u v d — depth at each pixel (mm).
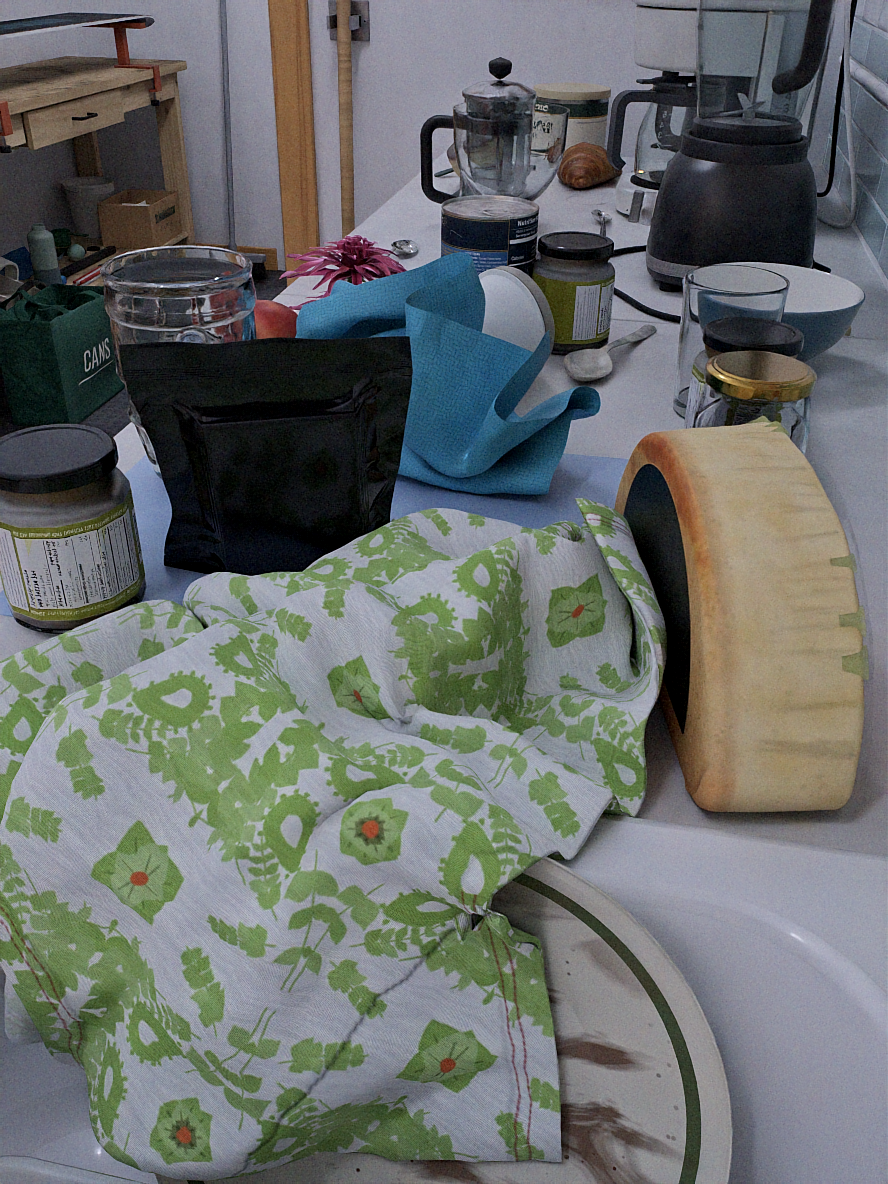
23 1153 477
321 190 1905
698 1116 382
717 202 1037
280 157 1872
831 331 850
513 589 476
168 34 4039
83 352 2983
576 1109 405
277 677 438
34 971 405
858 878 393
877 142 1282
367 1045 387
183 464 562
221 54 4038
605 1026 395
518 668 492
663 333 986
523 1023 395
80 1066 444
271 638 450
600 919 378
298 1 1733
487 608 456
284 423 542
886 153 1221
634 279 1140
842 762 419
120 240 4000
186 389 536
